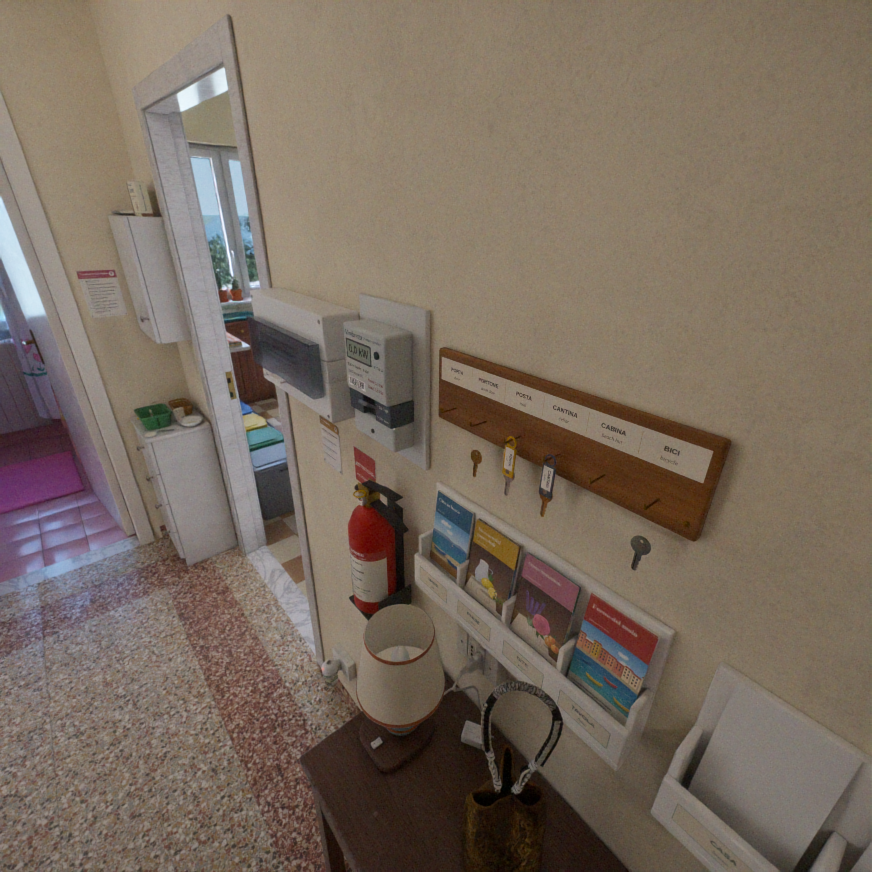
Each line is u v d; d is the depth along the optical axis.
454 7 0.599
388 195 0.802
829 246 0.388
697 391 0.499
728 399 0.478
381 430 0.925
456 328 0.763
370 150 0.806
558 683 0.709
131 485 2.597
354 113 0.811
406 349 0.840
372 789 0.908
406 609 0.941
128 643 2.144
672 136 0.452
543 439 0.664
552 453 0.658
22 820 1.547
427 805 0.885
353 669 1.683
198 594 2.411
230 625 2.236
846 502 0.428
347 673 1.677
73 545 2.748
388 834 0.845
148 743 1.754
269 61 0.977
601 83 0.488
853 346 0.394
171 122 1.811
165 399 2.562
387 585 1.103
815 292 0.403
